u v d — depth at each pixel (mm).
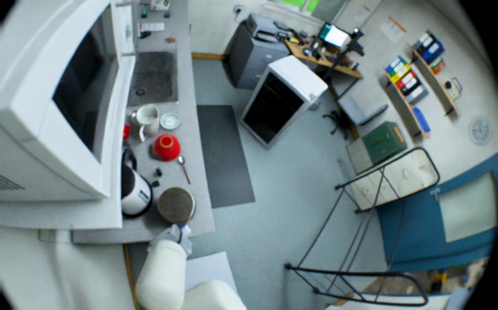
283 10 1991
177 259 279
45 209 226
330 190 2152
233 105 2257
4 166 97
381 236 2111
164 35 1173
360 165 2352
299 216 1874
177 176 775
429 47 1180
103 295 626
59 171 147
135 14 261
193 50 2336
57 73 112
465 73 884
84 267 554
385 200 1671
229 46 2408
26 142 89
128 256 1224
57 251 400
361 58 2396
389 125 1877
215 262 1438
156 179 741
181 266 272
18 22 79
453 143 1226
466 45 732
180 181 770
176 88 972
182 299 212
